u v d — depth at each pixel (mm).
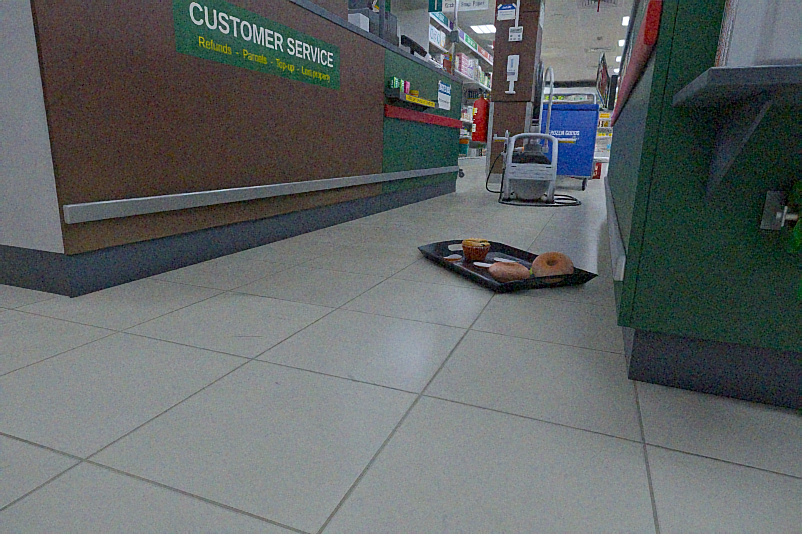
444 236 2057
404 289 1285
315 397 728
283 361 844
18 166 1116
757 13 479
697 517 517
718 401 759
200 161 1439
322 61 1986
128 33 1188
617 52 10617
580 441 641
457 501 526
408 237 2010
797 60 448
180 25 1324
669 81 682
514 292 1290
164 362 828
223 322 1015
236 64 1534
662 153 702
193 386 751
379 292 1252
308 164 1973
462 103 10613
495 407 717
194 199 1415
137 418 663
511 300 1221
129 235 1247
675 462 606
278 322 1024
